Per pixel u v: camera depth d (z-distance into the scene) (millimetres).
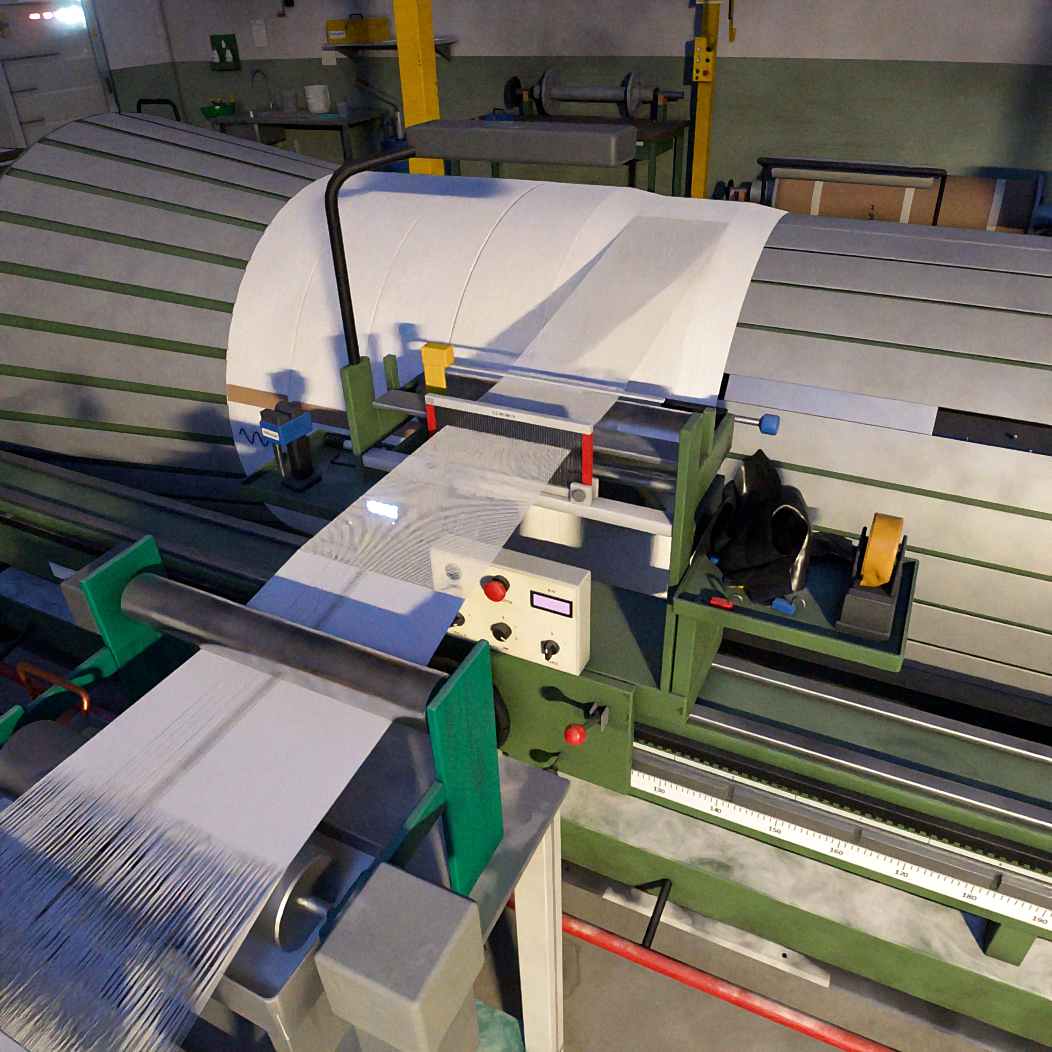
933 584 1446
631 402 1273
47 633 2398
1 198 2159
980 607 1426
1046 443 1356
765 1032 1593
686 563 1178
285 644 778
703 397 1538
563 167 6352
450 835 763
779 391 1490
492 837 862
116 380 2086
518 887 1009
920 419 1397
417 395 1317
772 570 1111
